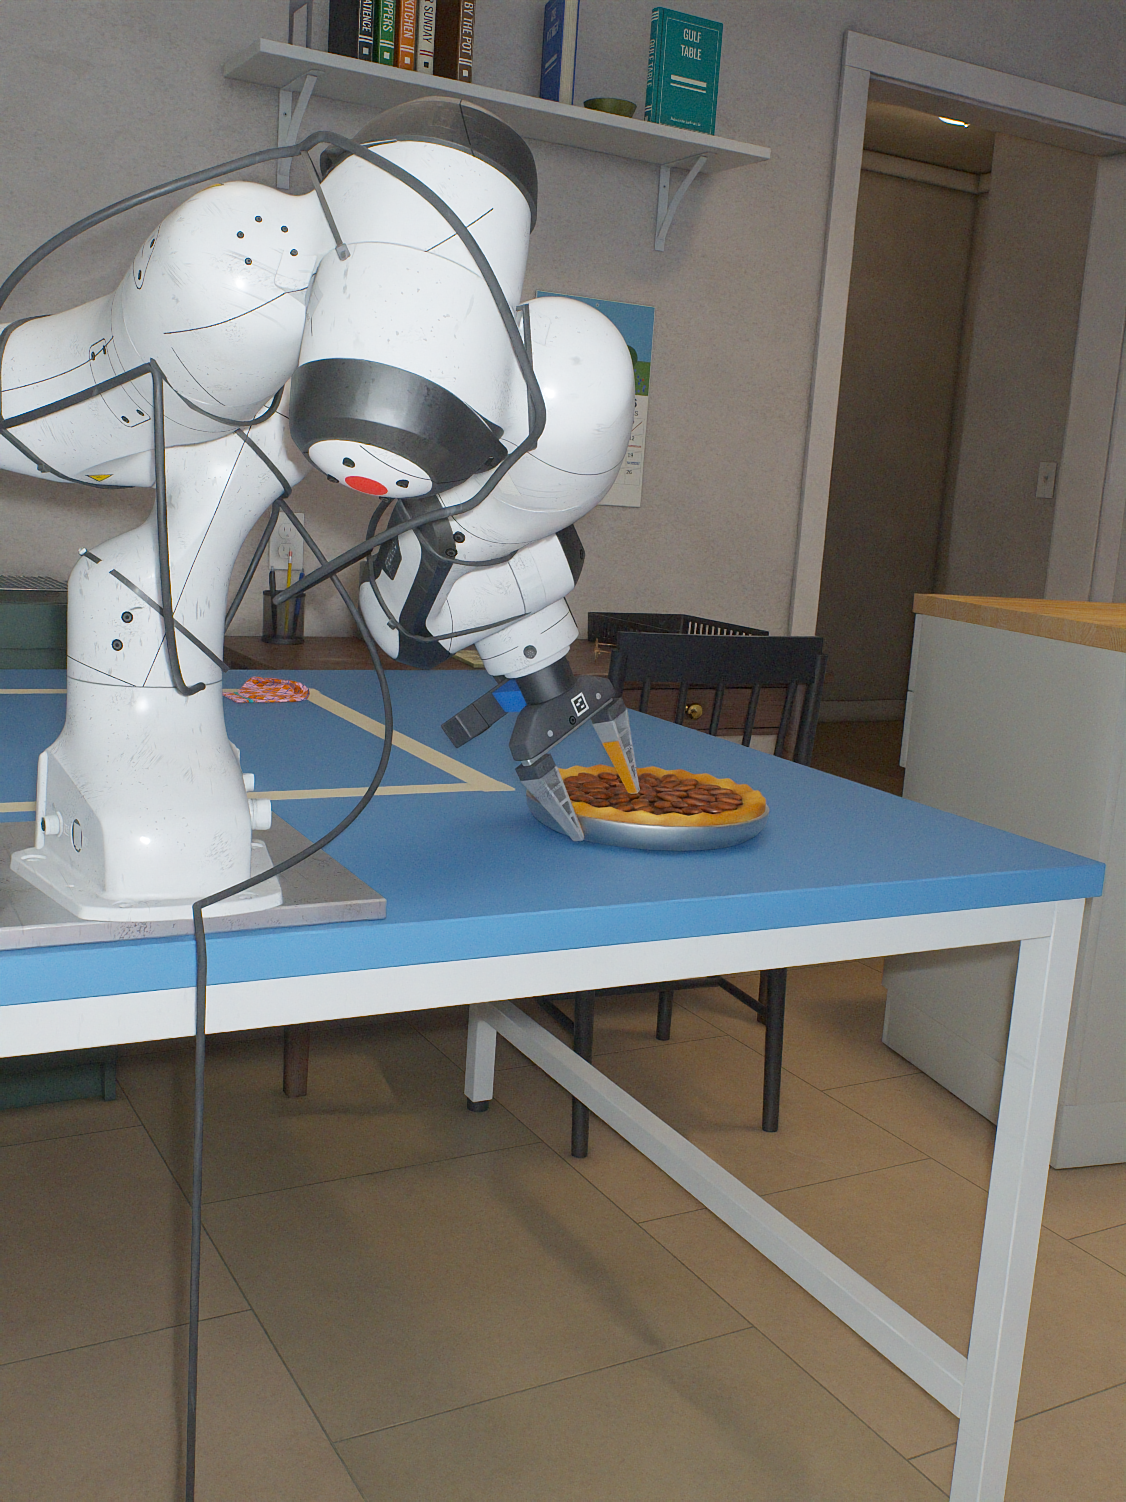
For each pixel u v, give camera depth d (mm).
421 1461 1656
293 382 765
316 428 750
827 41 3338
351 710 1960
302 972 1015
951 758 2813
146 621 1019
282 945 1005
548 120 2869
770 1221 1809
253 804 1062
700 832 1293
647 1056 2890
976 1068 2728
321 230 780
